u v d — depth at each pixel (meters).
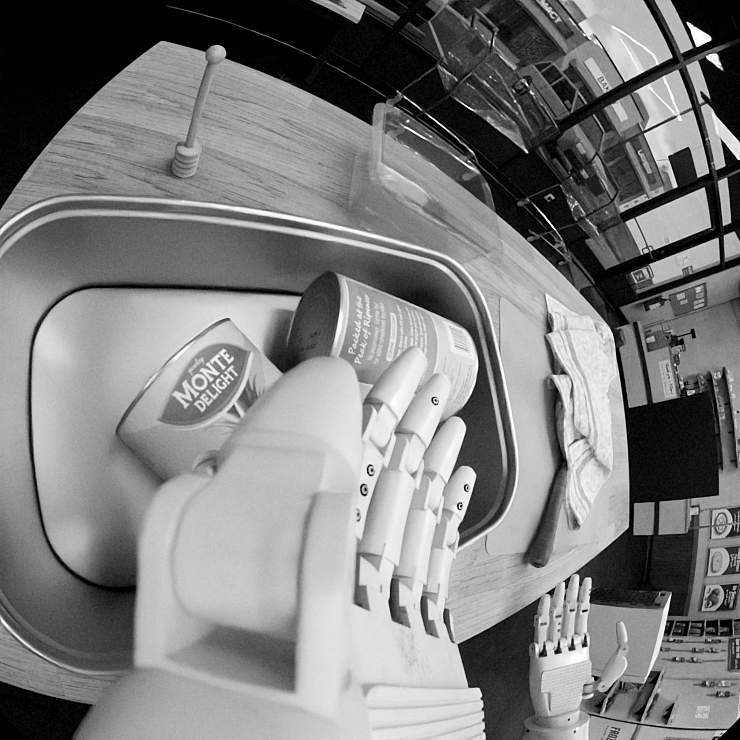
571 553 0.409
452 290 0.230
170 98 0.195
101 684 0.087
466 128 2.173
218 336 0.117
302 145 0.272
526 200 2.665
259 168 0.238
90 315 0.138
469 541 0.160
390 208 0.323
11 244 0.070
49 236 0.088
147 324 0.158
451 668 0.068
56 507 0.106
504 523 0.316
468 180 2.170
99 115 0.153
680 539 3.566
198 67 0.216
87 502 0.118
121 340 0.147
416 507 0.108
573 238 3.266
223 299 0.189
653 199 2.415
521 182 2.644
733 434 3.226
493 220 0.471
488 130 2.155
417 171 0.377
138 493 0.136
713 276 3.122
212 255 0.153
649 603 1.189
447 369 0.185
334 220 0.273
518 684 1.388
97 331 0.139
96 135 0.153
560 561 0.384
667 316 4.513
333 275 0.167
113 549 0.119
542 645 0.251
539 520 0.361
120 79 0.164
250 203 0.227
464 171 2.095
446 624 0.092
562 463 0.409
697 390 3.982
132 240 0.120
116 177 0.163
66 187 0.139
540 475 0.380
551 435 0.419
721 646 1.240
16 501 0.079
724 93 1.264
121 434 0.102
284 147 0.259
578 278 3.463
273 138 0.253
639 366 3.474
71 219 0.090
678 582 3.275
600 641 1.222
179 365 0.102
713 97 1.563
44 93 0.564
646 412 2.285
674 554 3.559
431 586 0.100
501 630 1.386
